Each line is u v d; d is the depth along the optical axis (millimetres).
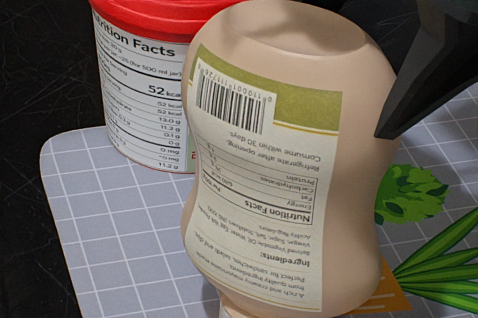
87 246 737
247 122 583
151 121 769
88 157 799
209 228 636
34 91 856
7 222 755
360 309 707
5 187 779
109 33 749
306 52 571
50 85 862
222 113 589
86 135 816
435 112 852
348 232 614
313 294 628
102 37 760
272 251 621
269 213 610
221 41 582
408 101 561
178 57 736
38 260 731
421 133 833
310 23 589
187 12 719
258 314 656
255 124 582
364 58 571
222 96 586
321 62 566
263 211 611
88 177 784
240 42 576
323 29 586
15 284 717
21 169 793
